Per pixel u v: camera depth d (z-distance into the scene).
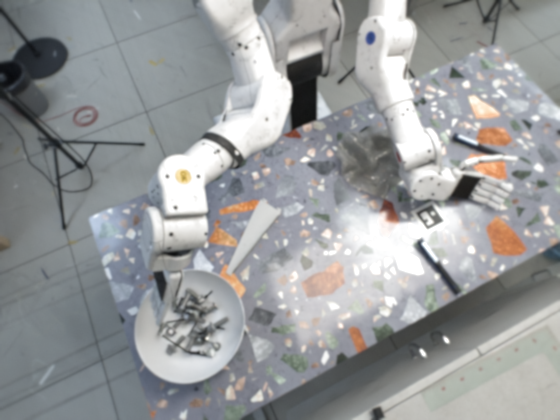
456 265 0.974
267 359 0.892
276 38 0.925
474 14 2.430
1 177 2.012
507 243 0.995
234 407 0.854
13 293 1.771
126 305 0.945
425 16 2.429
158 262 0.654
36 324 1.714
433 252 0.965
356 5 2.476
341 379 1.609
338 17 0.949
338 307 0.936
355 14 2.444
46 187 1.985
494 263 0.974
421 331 1.681
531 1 2.469
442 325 1.600
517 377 0.835
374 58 0.868
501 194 0.989
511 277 1.769
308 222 1.025
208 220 1.031
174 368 0.842
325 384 1.603
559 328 0.874
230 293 0.892
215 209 1.043
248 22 0.709
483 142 1.116
